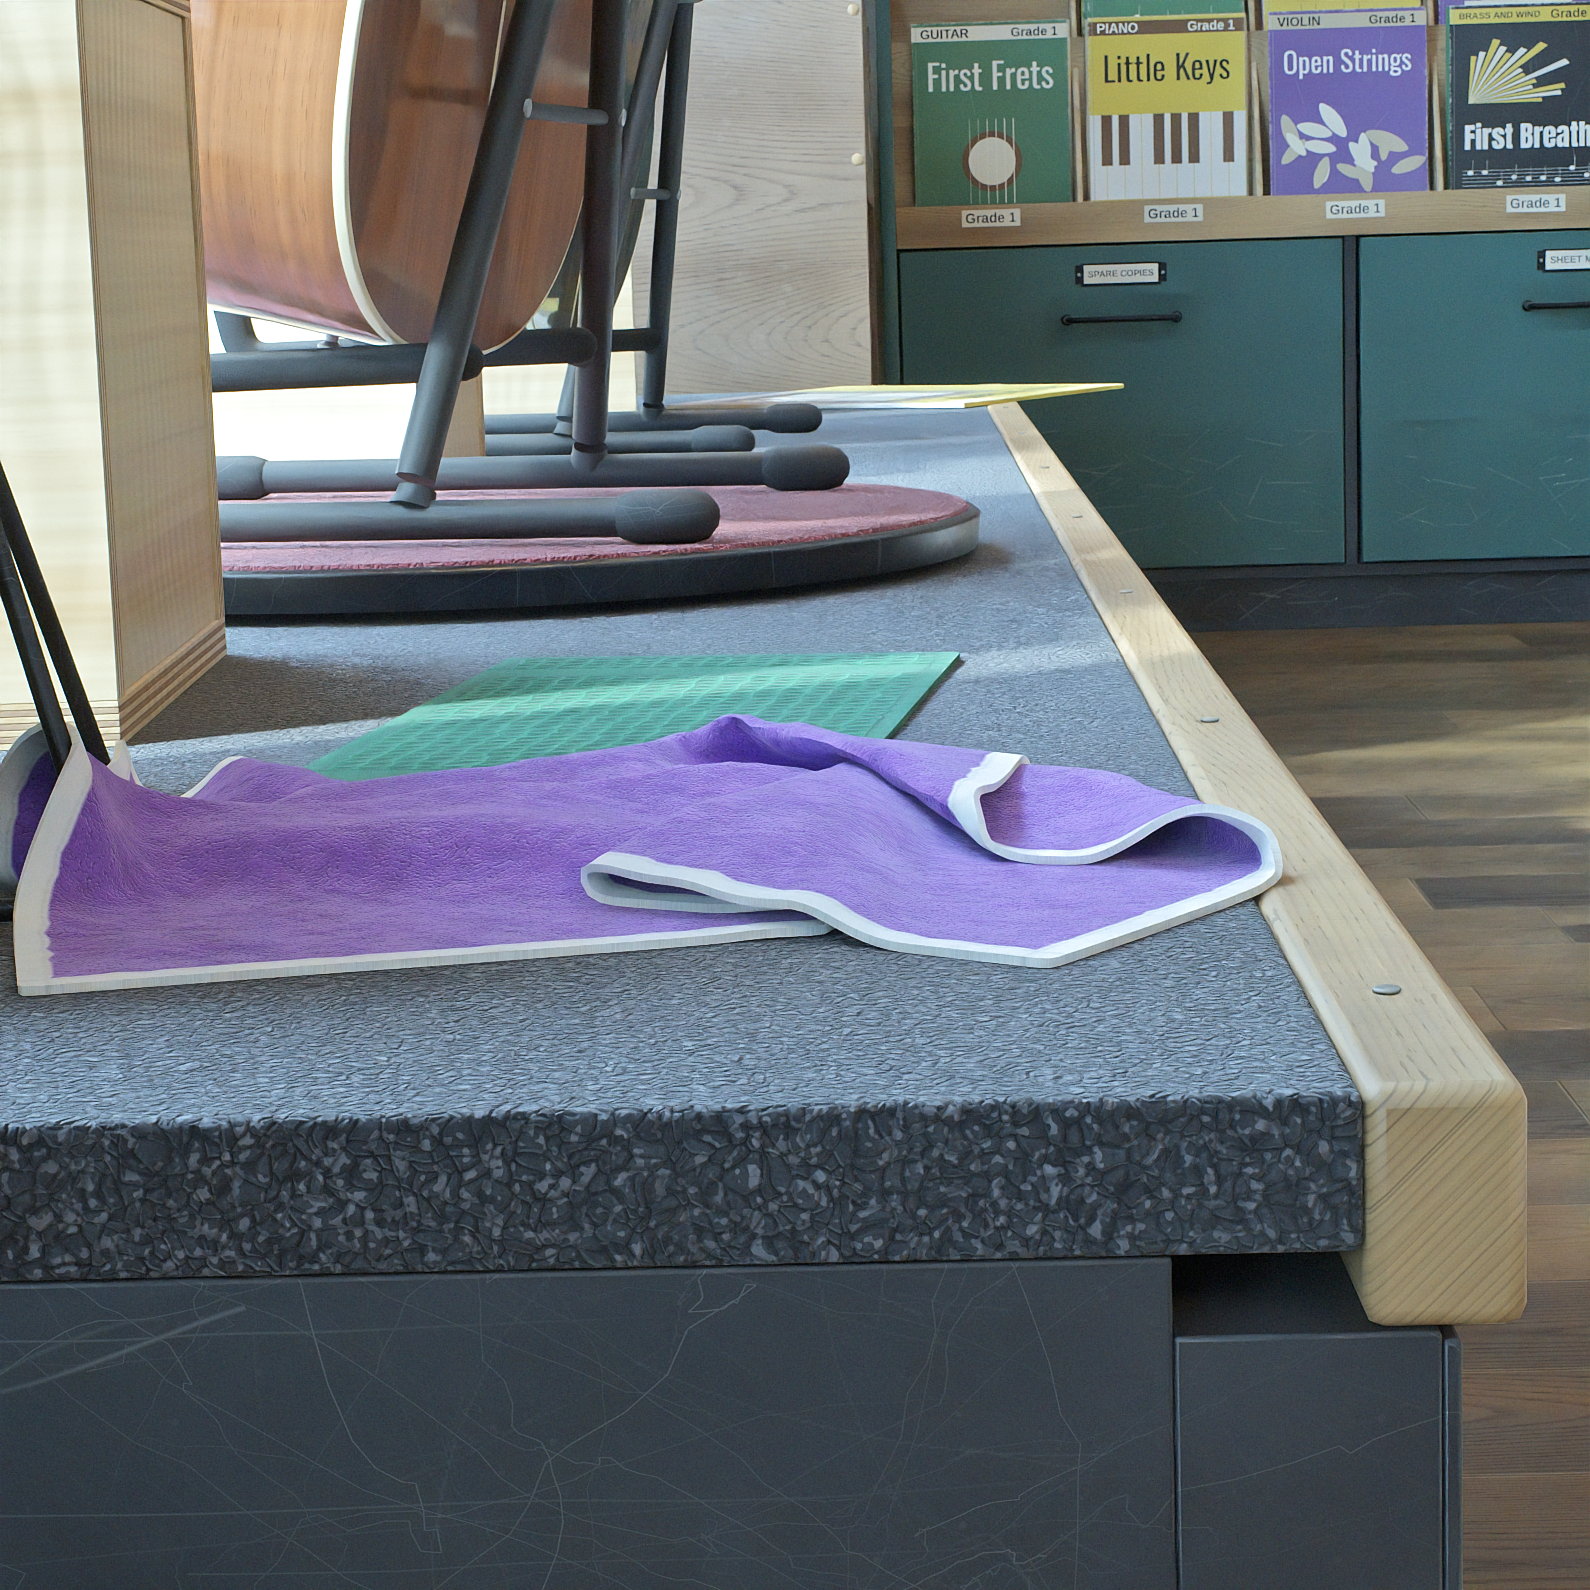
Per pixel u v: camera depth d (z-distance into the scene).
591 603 1.559
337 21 1.474
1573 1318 1.978
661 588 1.512
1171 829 0.907
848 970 0.766
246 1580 0.665
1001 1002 0.730
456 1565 0.664
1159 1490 0.658
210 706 1.246
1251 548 5.282
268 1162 0.653
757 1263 0.654
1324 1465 0.656
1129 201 5.205
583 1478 0.660
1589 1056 2.589
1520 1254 0.650
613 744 1.102
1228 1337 0.653
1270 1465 0.656
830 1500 0.660
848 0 3.632
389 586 1.487
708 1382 0.657
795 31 3.639
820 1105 0.649
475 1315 0.656
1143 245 5.217
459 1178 0.652
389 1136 0.651
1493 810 3.667
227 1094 0.671
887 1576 0.662
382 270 1.562
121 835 0.870
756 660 1.308
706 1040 0.704
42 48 1.116
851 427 2.901
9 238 1.125
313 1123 0.652
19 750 0.882
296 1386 0.659
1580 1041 2.636
